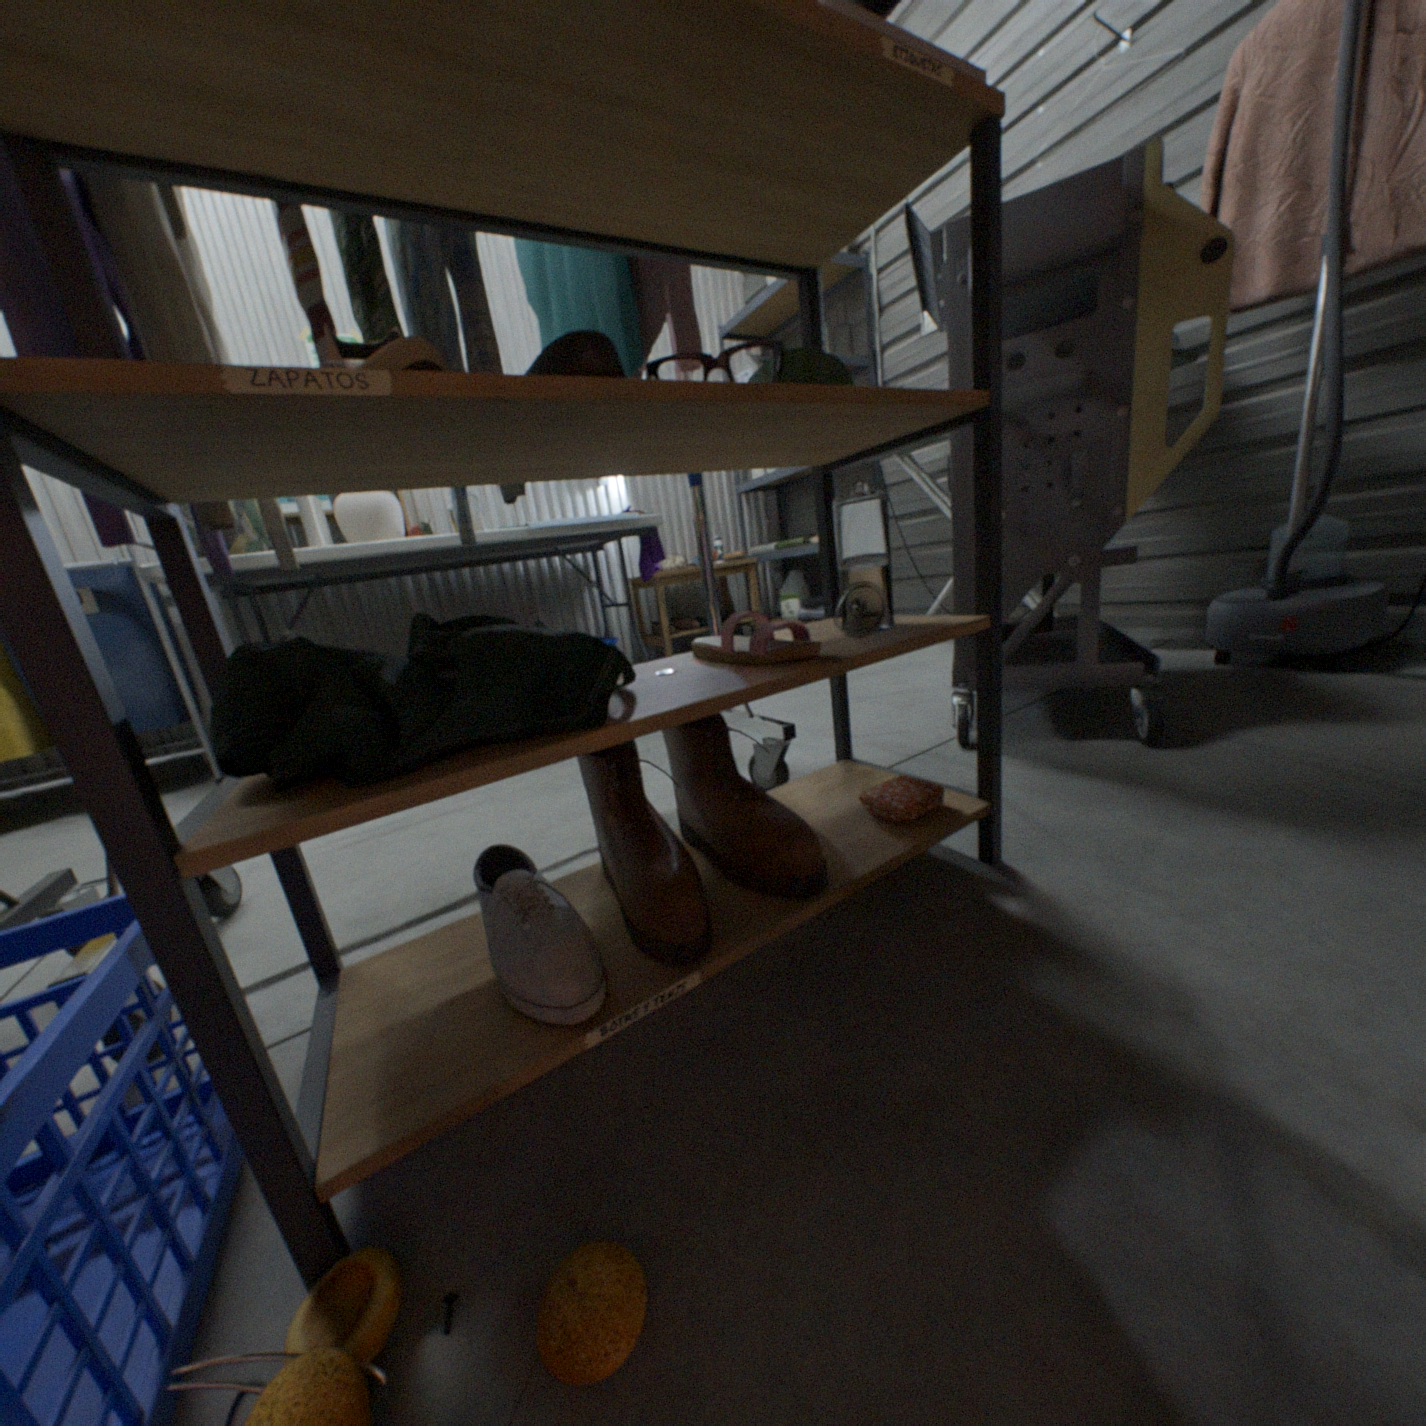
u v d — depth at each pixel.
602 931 0.638
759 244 0.758
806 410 0.547
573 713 0.505
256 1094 0.368
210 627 0.544
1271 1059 0.480
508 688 0.421
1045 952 0.638
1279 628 1.392
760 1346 0.355
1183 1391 0.310
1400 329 1.382
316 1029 0.559
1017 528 1.165
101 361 0.285
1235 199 1.355
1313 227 1.281
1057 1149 0.438
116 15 0.370
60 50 0.386
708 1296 0.383
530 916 0.547
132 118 0.442
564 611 3.056
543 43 0.435
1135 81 1.680
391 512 2.061
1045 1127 0.455
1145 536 1.933
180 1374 0.371
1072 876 0.763
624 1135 0.505
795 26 0.455
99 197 0.519
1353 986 0.535
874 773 0.954
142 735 2.243
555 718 0.491
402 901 0.989
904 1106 0.490
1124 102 1.725
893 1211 0.415
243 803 0.415
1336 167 1.162
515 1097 0.562
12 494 0.275
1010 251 1.002
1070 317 1.453
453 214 0.601
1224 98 1.344
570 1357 0.345
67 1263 0.456
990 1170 0.431
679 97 0.504
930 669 2.063
